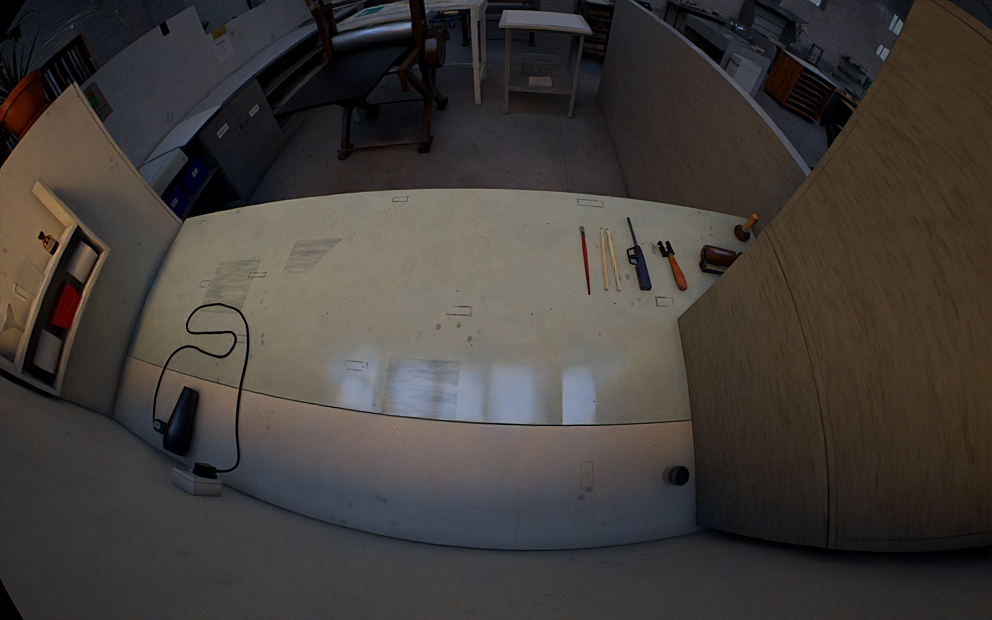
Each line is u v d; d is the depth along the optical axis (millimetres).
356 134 2534
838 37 3065
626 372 670
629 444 601
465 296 746
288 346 675
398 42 1776
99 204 430
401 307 729
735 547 361
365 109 2557
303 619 159
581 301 746
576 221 858
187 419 526
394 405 628
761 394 407
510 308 734
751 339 447
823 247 287
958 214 81
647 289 755
